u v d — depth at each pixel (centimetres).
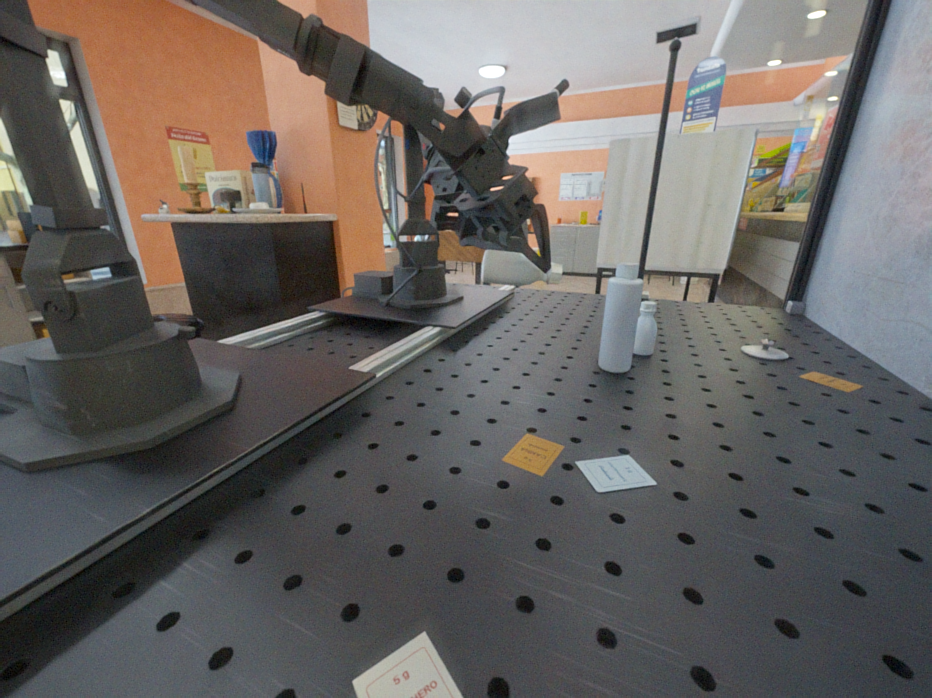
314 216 202.6
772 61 365.0
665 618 23.7
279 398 44.2
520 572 26.8
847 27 299.0
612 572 28.0
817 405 49.8
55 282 32.7
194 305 229.3
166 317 191.4
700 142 221.6
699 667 21.3
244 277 202.7
